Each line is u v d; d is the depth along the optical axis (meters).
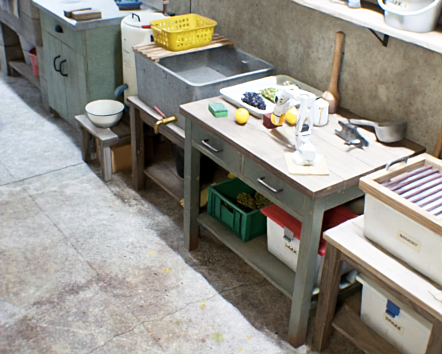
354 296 2.949
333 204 2.365
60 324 2.705
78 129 4.125
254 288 2.968
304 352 2.624
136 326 2.714
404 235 2.160
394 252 2.231
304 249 2.396
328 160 2.428
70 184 3.719
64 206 3.510
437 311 1.998
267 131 2.630
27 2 4.147
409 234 2.139
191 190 3.013
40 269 3.021
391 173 2.291
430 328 2.232
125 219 3.424
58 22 3.907
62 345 2.599
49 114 4.557
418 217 2.059
